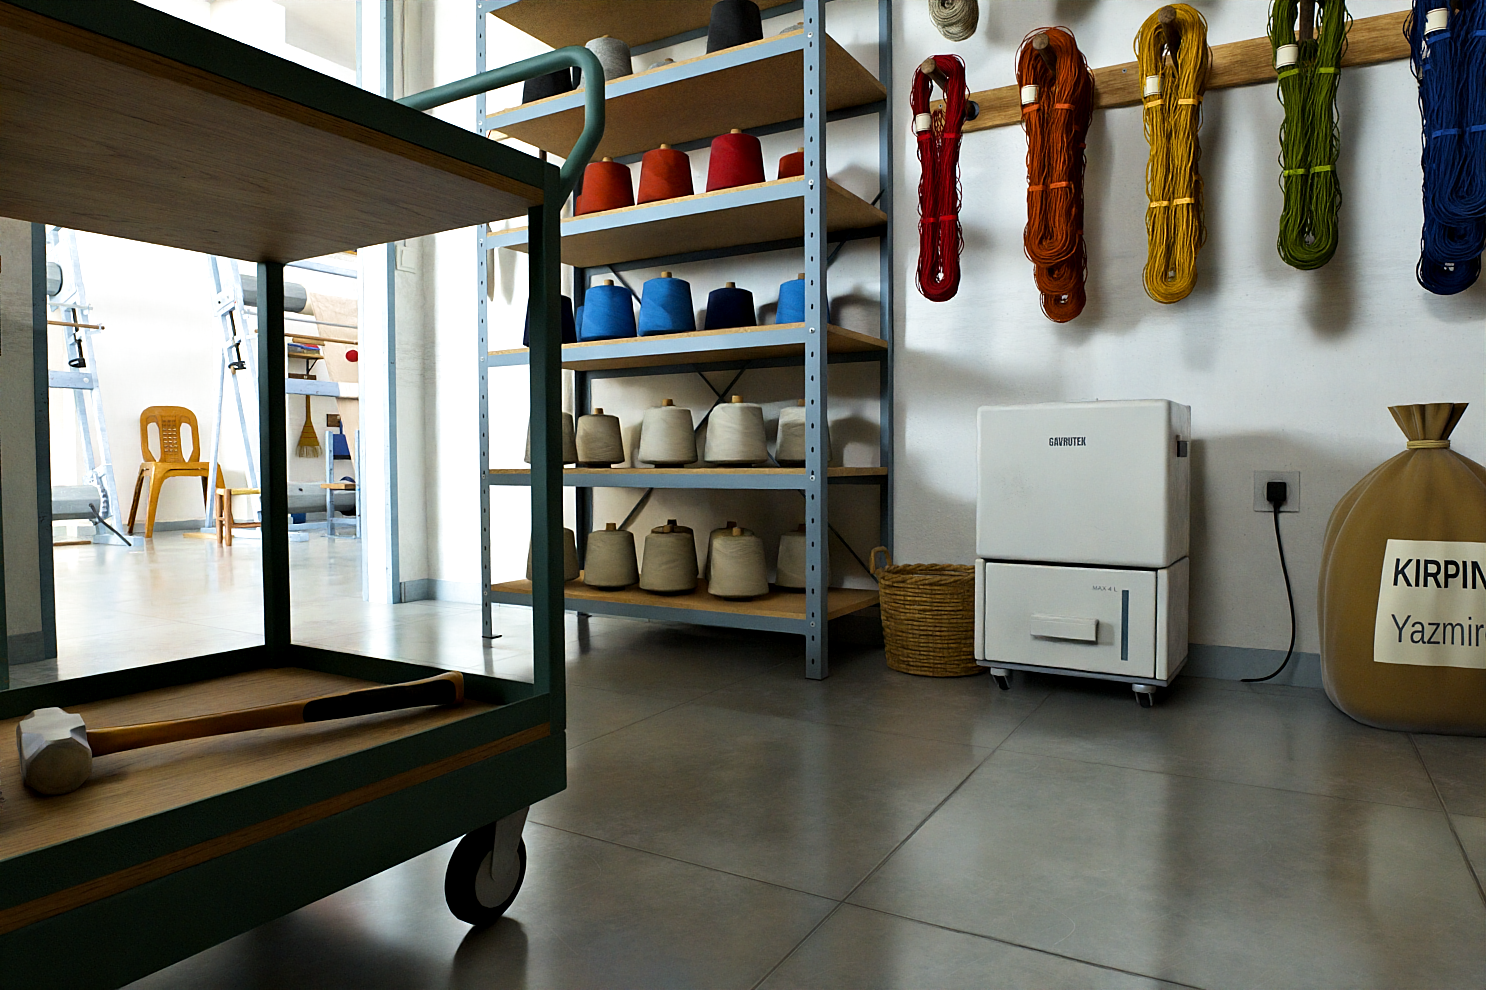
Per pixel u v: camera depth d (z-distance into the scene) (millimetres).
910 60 2249
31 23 538
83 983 568
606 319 2294
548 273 933
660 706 1762
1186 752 1453
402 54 3051
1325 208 1606
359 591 3362
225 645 2354
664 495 2665
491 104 2962
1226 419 1927
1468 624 1470
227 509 5226
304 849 704
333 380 6356
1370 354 1791
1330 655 1605
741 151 2095
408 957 858
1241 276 1903
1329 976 808
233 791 656
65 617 2781
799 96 2258
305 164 792
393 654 2246
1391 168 1761
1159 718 1649
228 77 645
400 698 957
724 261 2538
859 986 810
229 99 647
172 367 6533
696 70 2068
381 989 804
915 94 1983
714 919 934
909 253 2269
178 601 3116
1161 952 858
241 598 3188
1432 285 1735
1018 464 1781
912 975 827
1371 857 1052
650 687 1912
